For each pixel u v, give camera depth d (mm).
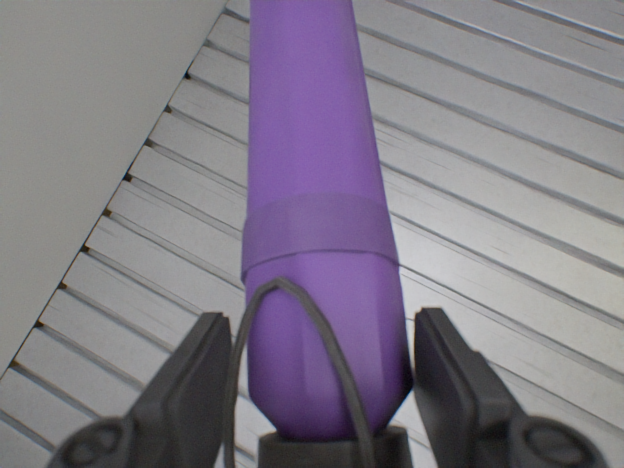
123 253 395
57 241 365
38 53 267
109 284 390
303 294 88
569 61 390
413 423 344
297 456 82
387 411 90
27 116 281
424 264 367
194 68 424
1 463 369
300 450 82
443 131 388
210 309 377
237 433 356
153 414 65
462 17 407
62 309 390
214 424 87
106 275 392
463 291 360
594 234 359
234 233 401
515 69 392
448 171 381
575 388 339
